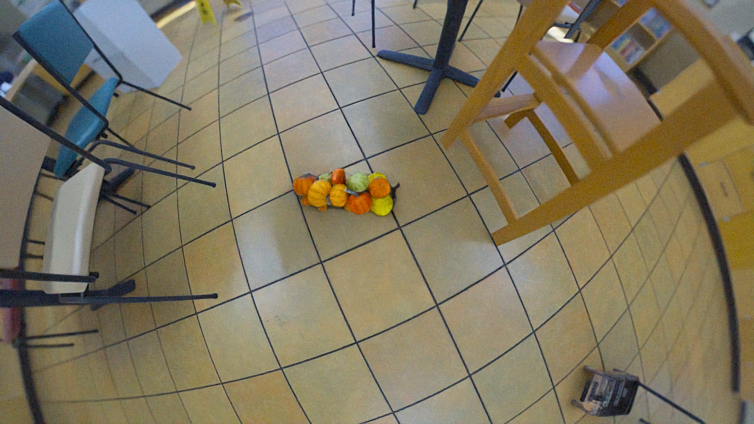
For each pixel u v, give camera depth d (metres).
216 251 0.692
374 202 0.685
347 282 0.670
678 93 0.661
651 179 0.796
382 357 0.602
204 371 0.558
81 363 0.464
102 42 0.526
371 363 0.596
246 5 1.282
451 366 0.588
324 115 0.853
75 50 0.221
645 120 0.255
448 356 0.599
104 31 0.470
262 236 0.710
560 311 0.624
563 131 0.855
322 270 0.680
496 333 0.615
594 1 0.208
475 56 0.990
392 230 0.719
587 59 0.296
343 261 0.688
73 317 0.539
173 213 0.733
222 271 0.671
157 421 0.454
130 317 0.590
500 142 0.821
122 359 0.523
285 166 0.786
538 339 0.599
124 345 0.546
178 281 0.653
